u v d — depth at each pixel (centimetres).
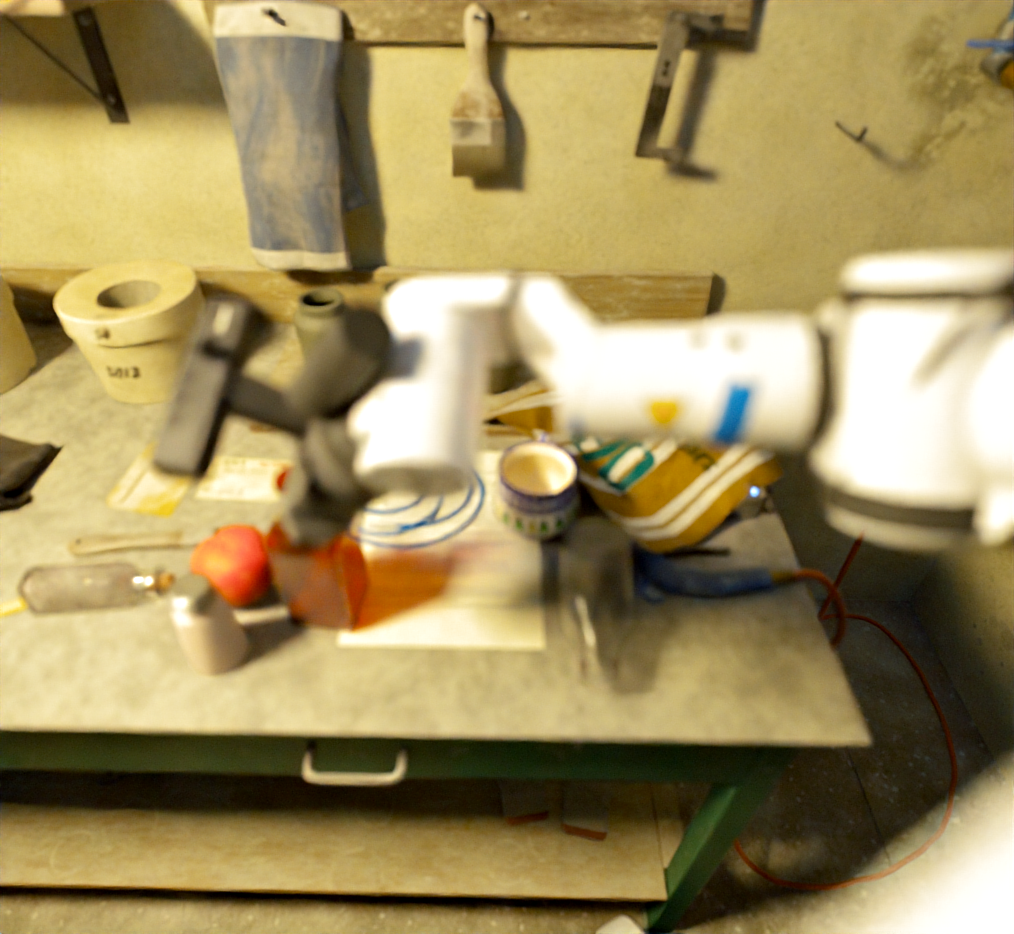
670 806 112.1
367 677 64.8
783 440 34.6
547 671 65.3
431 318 37.4
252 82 85.0
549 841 108.1
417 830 109.4
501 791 113.2
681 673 65.1
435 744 68.4
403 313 38.1
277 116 87.5
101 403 97.4
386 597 71.8
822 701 63.0
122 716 61.9
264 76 84.5
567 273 106.9
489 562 75.4
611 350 35.0
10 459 87.8
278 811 111.6
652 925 112.7
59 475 86.0
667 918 109.2
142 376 93.5
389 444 34.6
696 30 85.0
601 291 108.8
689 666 65.7
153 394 96.0
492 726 61.1
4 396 98.7
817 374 33.0
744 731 60.8
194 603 58.6
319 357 36.0
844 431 32.4
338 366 35.2
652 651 66.9
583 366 34.9
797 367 32.9
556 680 64.6
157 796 113.4
